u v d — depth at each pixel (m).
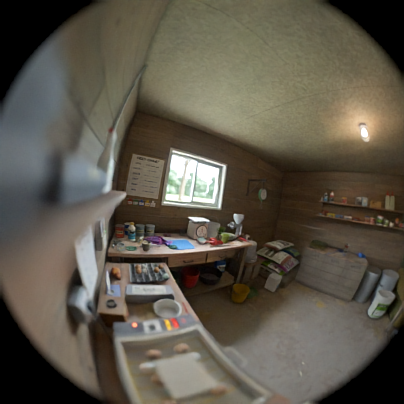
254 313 1.245
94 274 0.373
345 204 1.625
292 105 0.869
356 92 0.311
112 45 0.127
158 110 1.308
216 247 1.470
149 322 0.340
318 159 1.801
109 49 0.132
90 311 0.194
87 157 0.372
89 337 0.144
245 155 2.346
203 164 1.985
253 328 0.979
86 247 0.335
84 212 0.111
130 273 0.746
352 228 1.537
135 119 1.301
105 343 0.181
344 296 1.003
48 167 0.068
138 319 0.404
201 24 0.270
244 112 1.209
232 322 1.099
